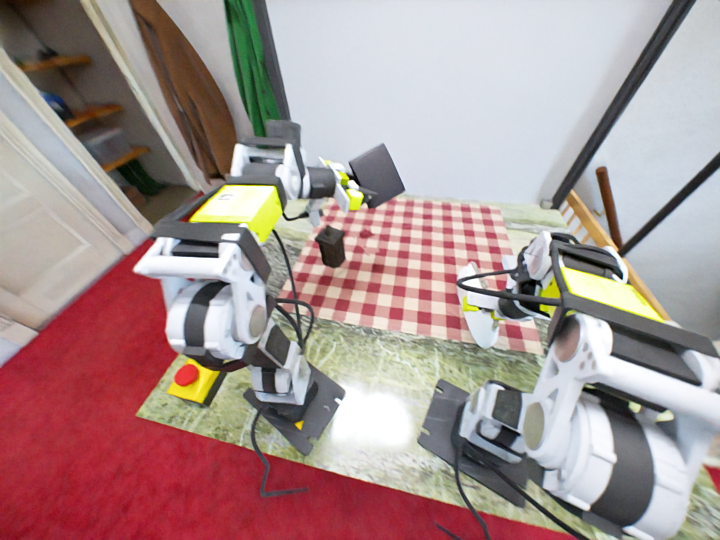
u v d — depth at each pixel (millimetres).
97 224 1843
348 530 943
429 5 608
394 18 638
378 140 878
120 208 1999
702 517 361
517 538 912
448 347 560
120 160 2353
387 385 509
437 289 672
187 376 457
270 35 708
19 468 1095
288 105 849
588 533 356
